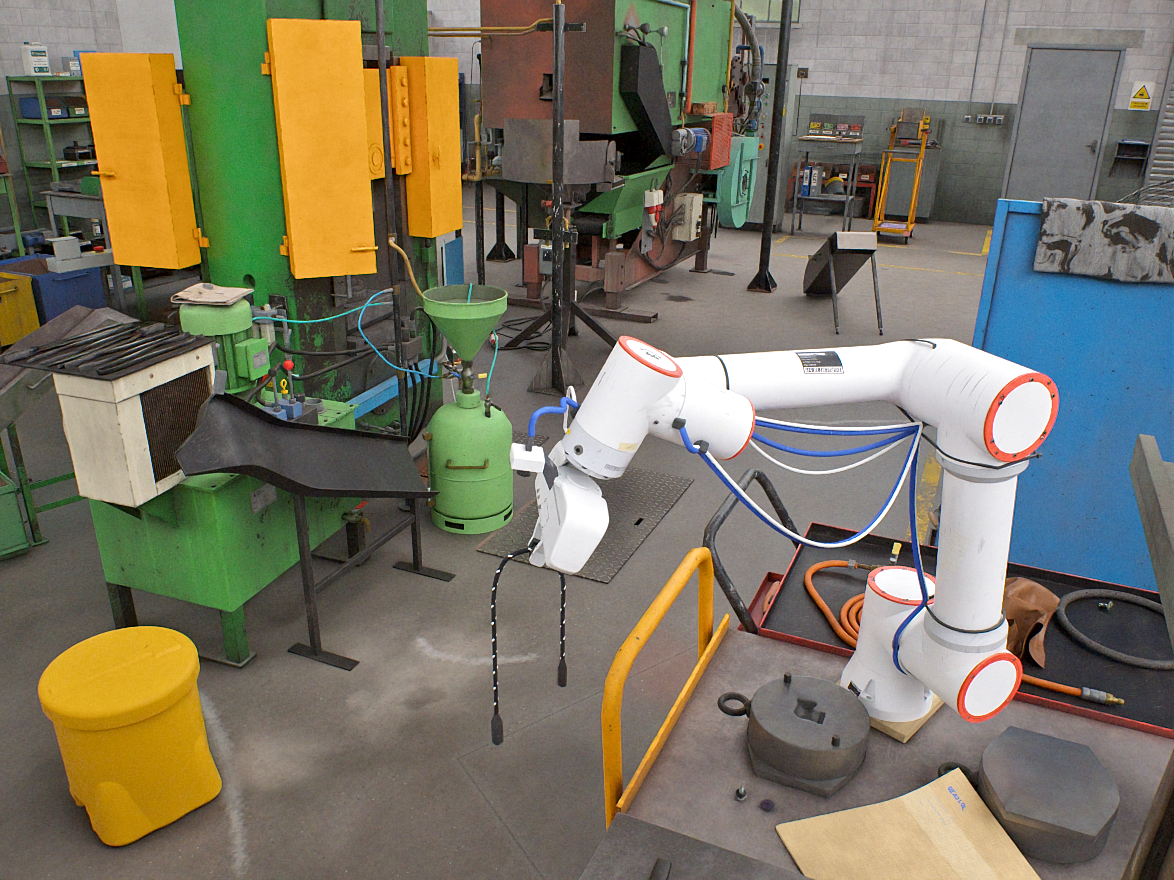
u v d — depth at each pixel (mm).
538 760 2508
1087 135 10686
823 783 1338
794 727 1369
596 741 2583
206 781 2308
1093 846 1219
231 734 2574
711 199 7786
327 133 3235
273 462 2585
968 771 1340
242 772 2437
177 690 2163
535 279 7028
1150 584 2251
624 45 5830
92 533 3634
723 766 1389
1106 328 2097
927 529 3814
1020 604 1700
